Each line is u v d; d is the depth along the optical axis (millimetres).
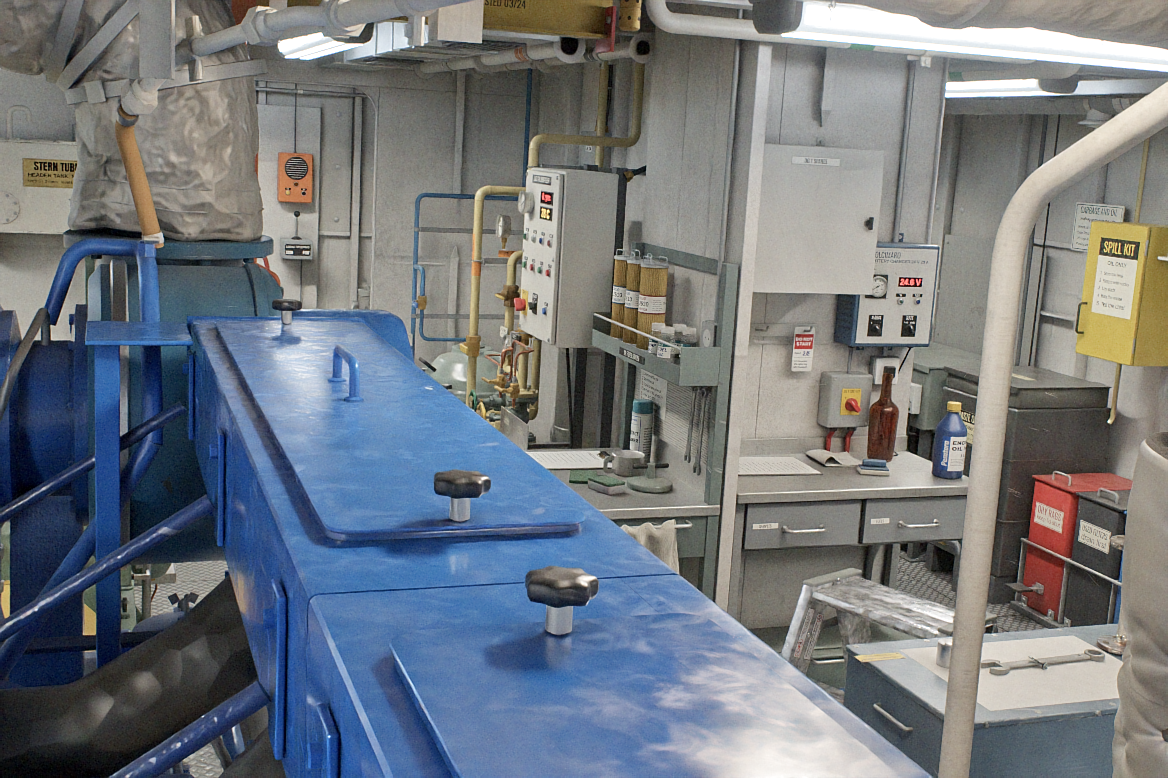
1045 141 6200
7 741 1286
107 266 2029
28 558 1987
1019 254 1815
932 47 2936
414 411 1248
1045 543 5485
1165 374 5454
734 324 3666
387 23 4352
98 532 1694
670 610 780
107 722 1317
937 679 2538
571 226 4275
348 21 1455
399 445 1110
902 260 4166
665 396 4075
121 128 1809
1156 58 3057
